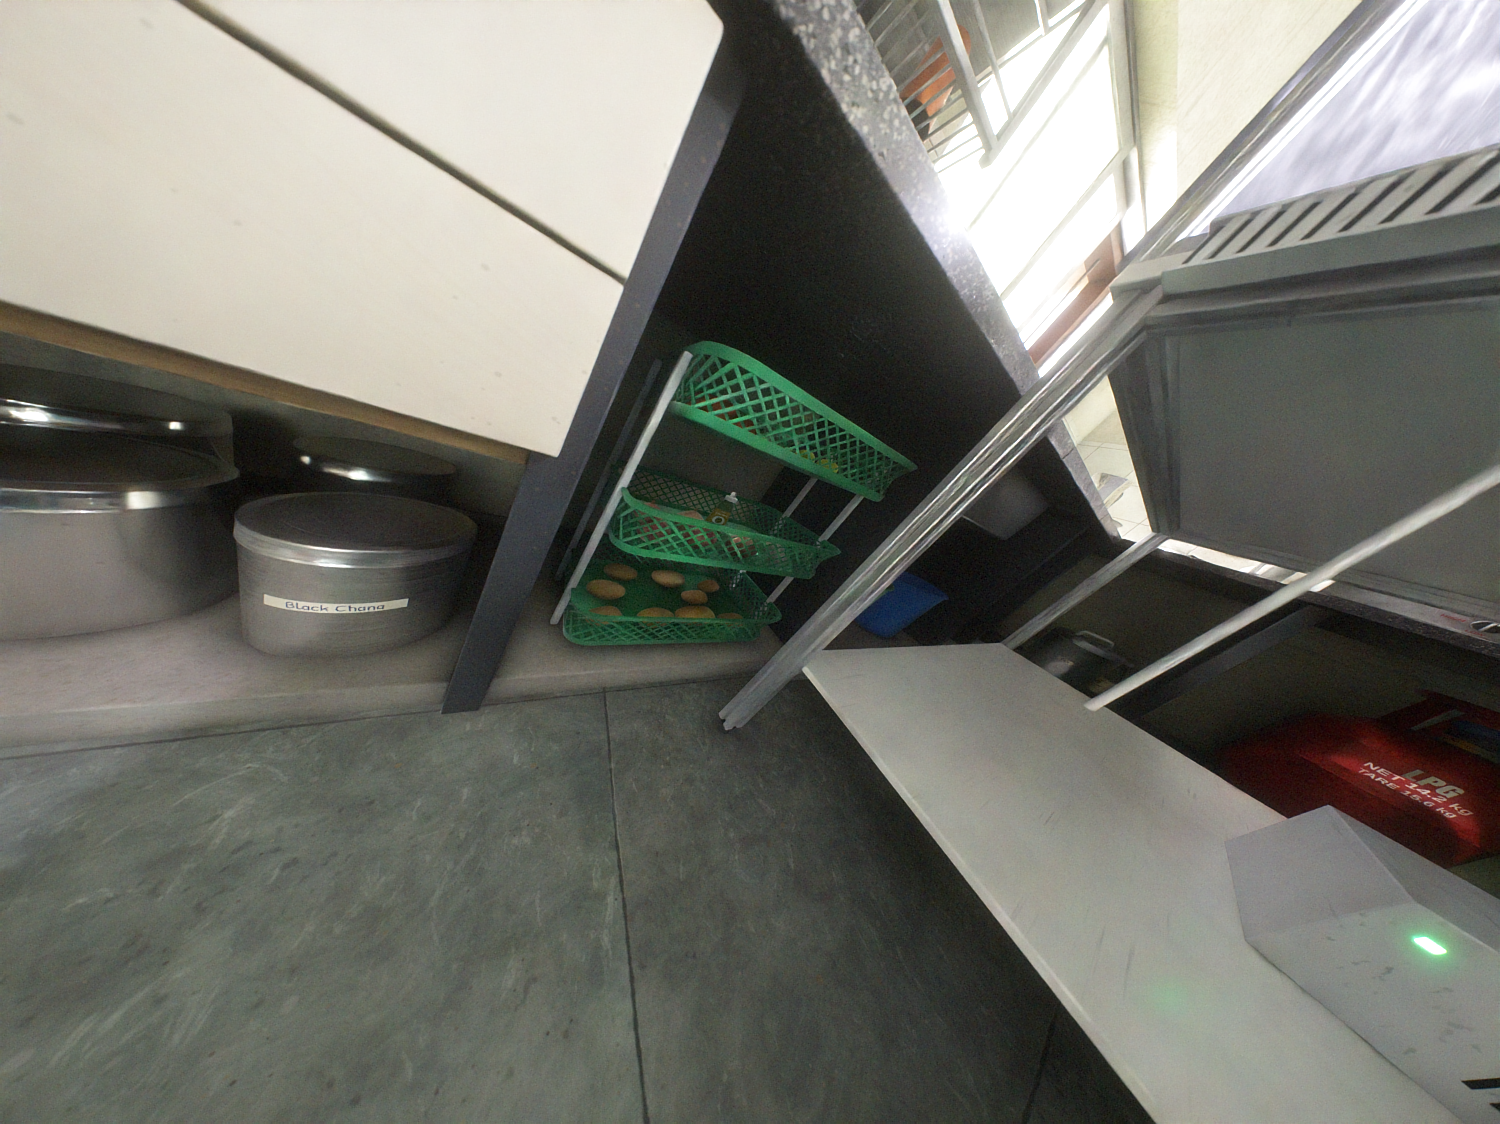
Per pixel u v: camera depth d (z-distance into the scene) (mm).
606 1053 233
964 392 440
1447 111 316
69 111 111
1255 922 327
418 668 390
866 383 554
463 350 187
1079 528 929
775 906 349
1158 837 419
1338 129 283
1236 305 230
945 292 274
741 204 271
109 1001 189
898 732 413
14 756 253
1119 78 748
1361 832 372
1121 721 799
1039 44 660
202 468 326
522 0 129
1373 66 255
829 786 516
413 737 365
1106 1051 202
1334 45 224
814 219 255
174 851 242
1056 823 369
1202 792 598
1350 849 345
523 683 442
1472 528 400
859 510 726
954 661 738
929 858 468
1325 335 253
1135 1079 192
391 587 345
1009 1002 350
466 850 300
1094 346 294
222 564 355
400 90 131
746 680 680
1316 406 319
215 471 329
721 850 378
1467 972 250
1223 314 239
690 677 615
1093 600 1461
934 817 311
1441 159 165
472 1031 222
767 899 352
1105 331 291
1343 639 1015
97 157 118
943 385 444
